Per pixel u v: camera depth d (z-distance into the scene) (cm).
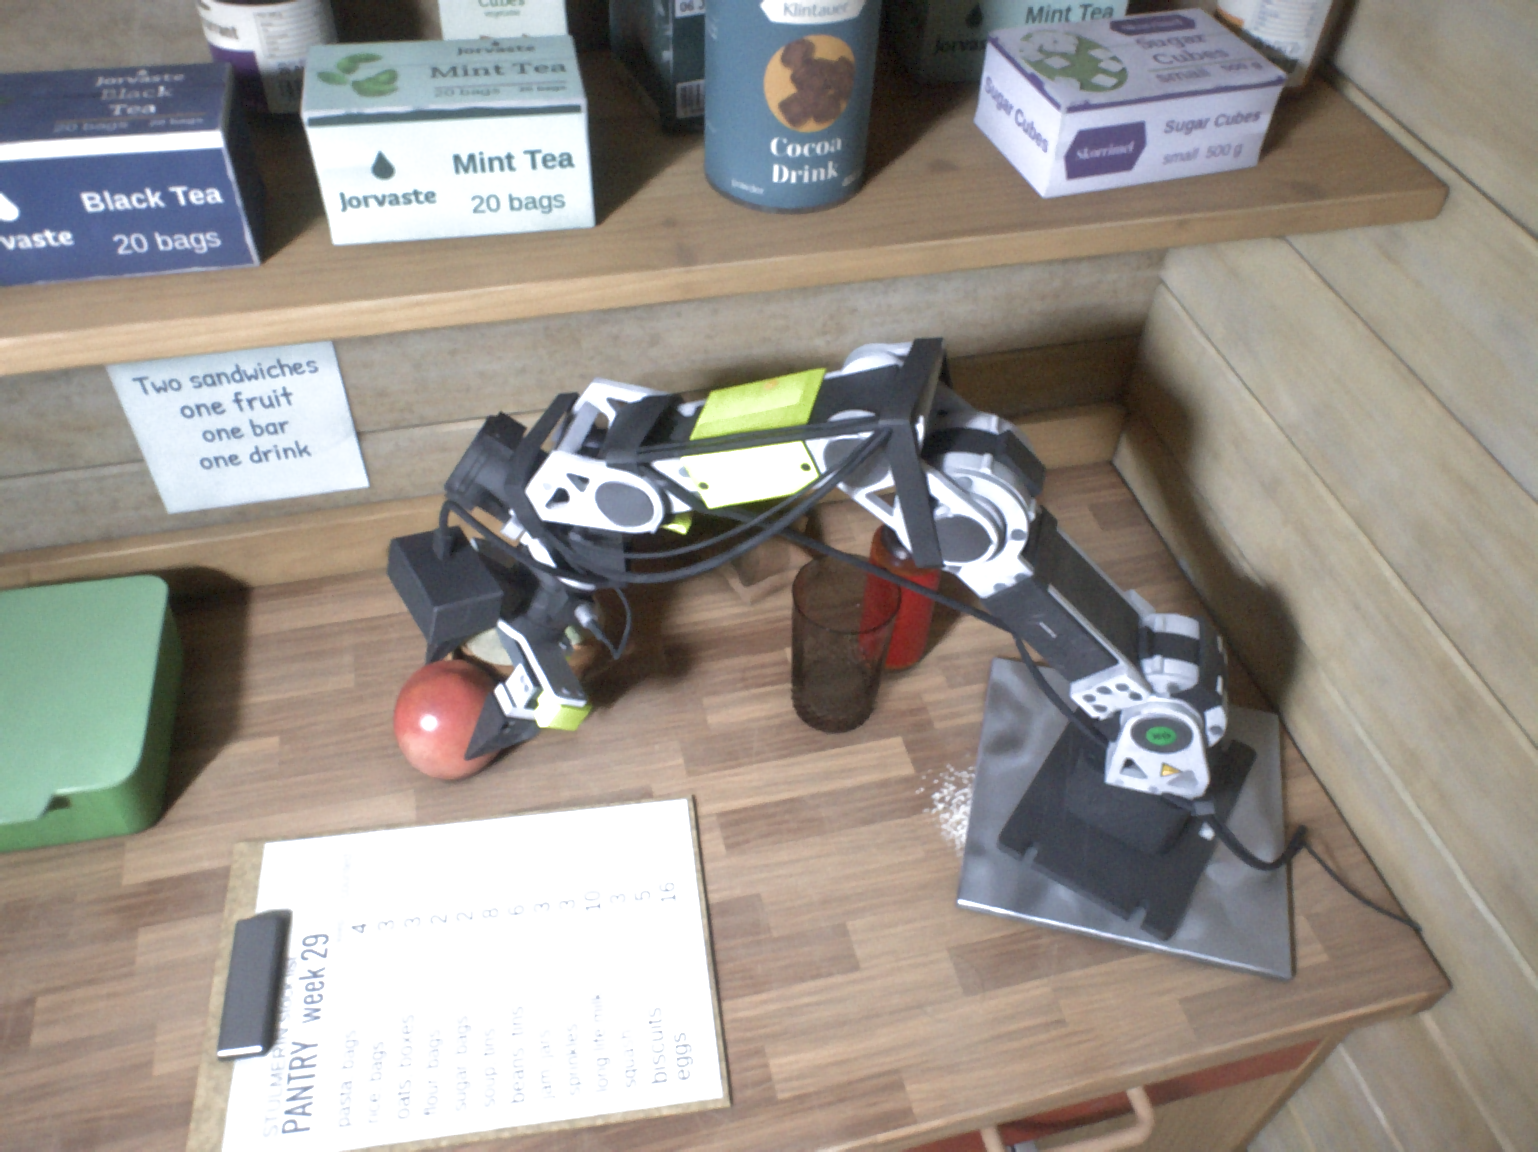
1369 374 82.3
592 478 73.9
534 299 61.9
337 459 96.3
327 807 87.7
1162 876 85.5
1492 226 70.6
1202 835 87.8
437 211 62.5
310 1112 73.2
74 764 80.7
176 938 80.6
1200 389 101.8
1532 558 71.6
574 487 74.8
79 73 58.9
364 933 80.9
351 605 100.4
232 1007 76.1
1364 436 83.7
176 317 58.0
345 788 88.8
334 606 100.3
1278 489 93.7
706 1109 74.8
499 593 77.2
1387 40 76.2
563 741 92.6
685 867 85.4
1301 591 93.0
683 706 95.3
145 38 71.9
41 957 79.2
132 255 59.1
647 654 98.6
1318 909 86.4
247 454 93.9
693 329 96.6
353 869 84.0
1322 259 85.0
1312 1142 103.7
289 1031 76.4
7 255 57.7
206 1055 75.2
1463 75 71.0
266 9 64.2
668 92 69.6
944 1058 77.9
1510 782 75.8
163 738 87.9
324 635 98.2
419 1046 76.2
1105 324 107.5
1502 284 70.6
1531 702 73.3
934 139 73.3
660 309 94.5
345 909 82.0
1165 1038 79.6
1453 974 83.5
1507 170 69.1
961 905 84.6
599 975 79.9
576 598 81.7
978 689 98.0
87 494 93.0
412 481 100.1
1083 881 84.9
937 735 94.7
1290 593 94.3
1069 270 102.2
